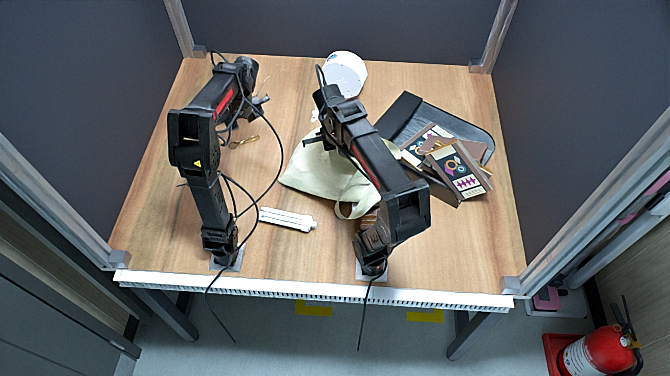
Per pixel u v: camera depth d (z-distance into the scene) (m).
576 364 1.590
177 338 1.785
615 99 0.791
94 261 1.100
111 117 1.153
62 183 0.974
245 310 1.854
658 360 1.447
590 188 0.858
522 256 1.162
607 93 0.818
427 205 0.766
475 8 1.399
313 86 1.522
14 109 0.823
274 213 1.193
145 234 1.187
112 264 1.114
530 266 1.027
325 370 1.721
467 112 1.459
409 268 1.139
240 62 1.075
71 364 1.306
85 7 1.014
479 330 1.391
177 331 1.650
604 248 1.652
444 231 1.203
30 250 1.178
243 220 1.216
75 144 1.011
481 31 1.468
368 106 1.470
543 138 1.091
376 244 0.924
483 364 1.740
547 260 0.940
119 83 1.181
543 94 1.106
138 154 1.310
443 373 1.719
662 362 1.428
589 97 0.882
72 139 0.999
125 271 1.129
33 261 1.194
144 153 1.346
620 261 1.685
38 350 1.160
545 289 1.853
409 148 1.315
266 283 1.115
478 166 1.155
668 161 0.634
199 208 0.965
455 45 1.522
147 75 1.334
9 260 1.039
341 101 0.923
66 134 0.977
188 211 1.230
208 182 0.891
